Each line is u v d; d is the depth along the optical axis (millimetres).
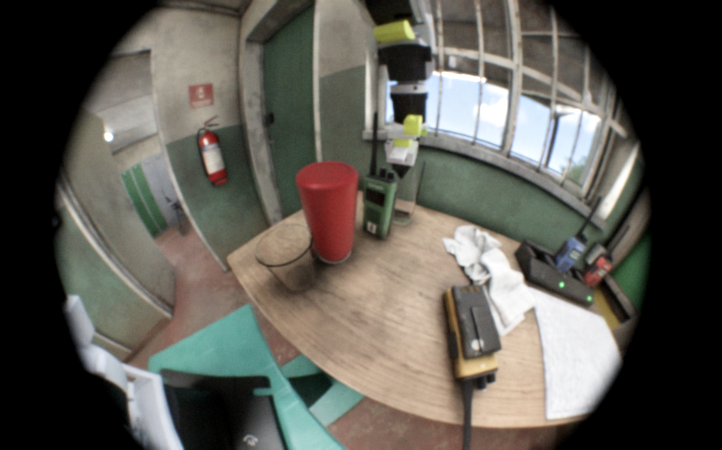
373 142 194
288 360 555
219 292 835
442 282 185
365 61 248
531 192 194
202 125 477
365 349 119
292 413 60
